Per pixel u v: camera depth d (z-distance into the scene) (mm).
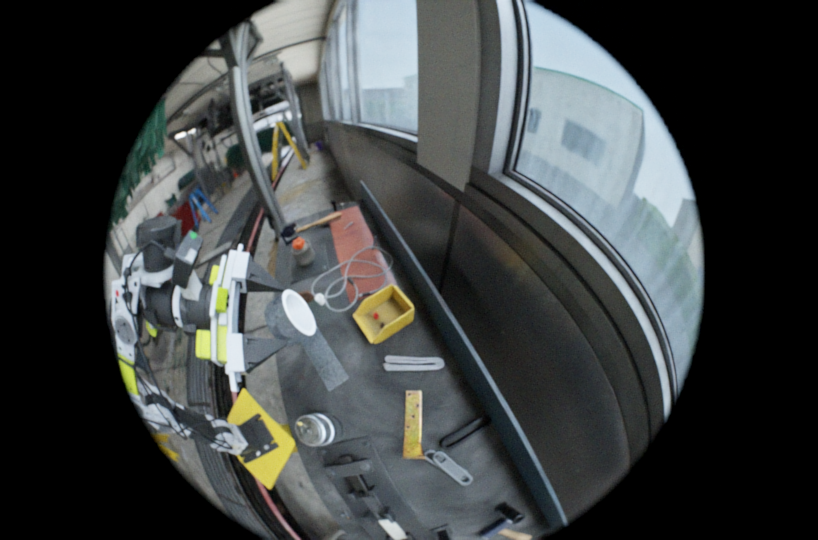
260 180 1283
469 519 141
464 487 232
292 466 680
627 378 109
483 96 248
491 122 275
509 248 379
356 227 869
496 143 303
